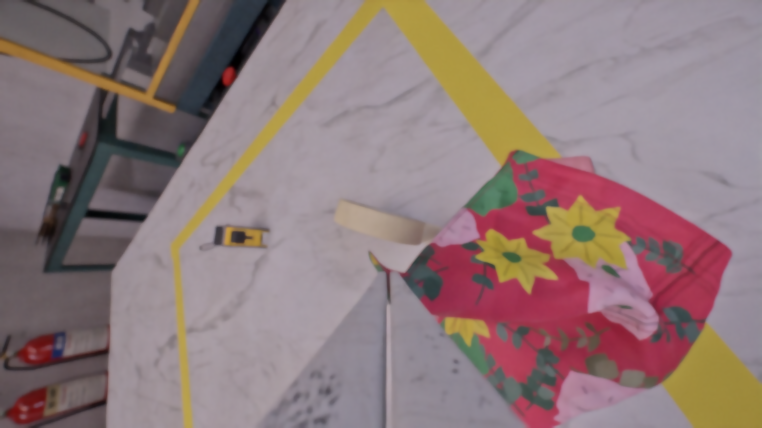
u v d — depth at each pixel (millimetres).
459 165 252
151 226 762
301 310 351
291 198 397
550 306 153
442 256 166
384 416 67
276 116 452
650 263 168
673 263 162
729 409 144
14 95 1059
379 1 345
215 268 505
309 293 347
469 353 218
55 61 524
